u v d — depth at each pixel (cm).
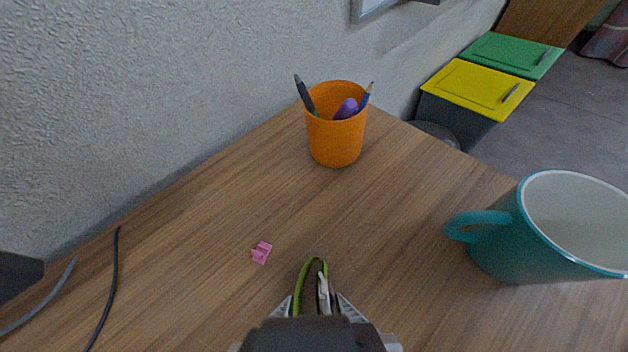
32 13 18.0
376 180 29.5
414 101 98.7
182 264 26.1
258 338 7.2
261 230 27.4
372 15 42.9
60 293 25.9
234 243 26.8
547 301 20.1
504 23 106.1
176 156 34.6
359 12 40.0
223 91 33.5
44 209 26.8
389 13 49.5
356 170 30.8
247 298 23.2
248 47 32.1
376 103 72.9
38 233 27.9
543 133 116.5
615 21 128.5
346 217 27.0
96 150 26.8
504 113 72.5
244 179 32.2
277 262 24.9
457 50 97.2
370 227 25.9
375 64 58.2
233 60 31.7
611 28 130.8
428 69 86.9
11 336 23.9
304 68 41.9
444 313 20.5
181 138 33.4
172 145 33.1
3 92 19.4
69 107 22.9
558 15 92.3
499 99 75.6
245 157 34.7
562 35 94.8
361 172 30.5
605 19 132.6
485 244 20.1
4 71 18.8
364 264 23.7
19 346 23.2
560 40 96.1
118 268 26.8
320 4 36.0
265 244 25.9
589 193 17.2
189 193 32.0
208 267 25.5
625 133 110.6
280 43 35.2
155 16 23.2
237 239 27.1
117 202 32.5
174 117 30.8
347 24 42.7
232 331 21.7
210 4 25.9
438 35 74.3
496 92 77.7
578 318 19.2
